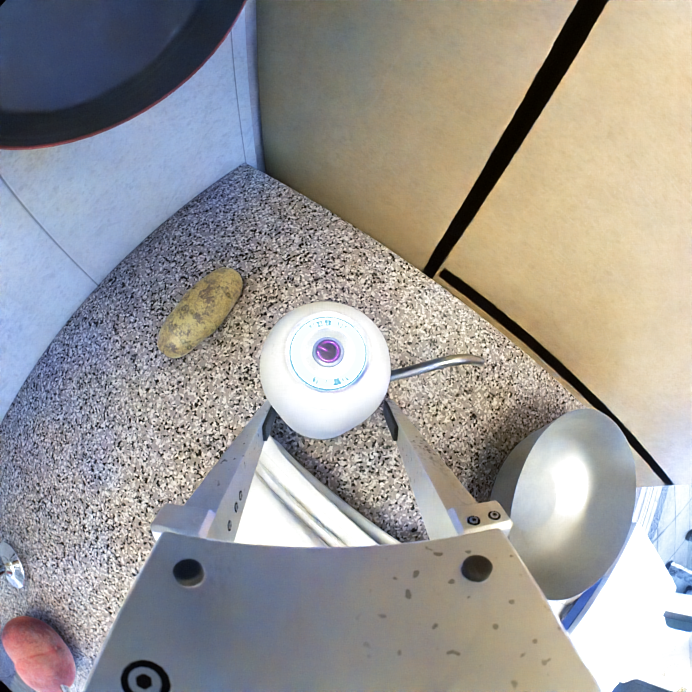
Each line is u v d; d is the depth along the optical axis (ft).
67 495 0.612
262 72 0.815
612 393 0.975
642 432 0.967
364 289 1.000
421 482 0.331
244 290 0.939
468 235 0.948
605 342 0.850
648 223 0.490
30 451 0.619
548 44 0.345
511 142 0.606
